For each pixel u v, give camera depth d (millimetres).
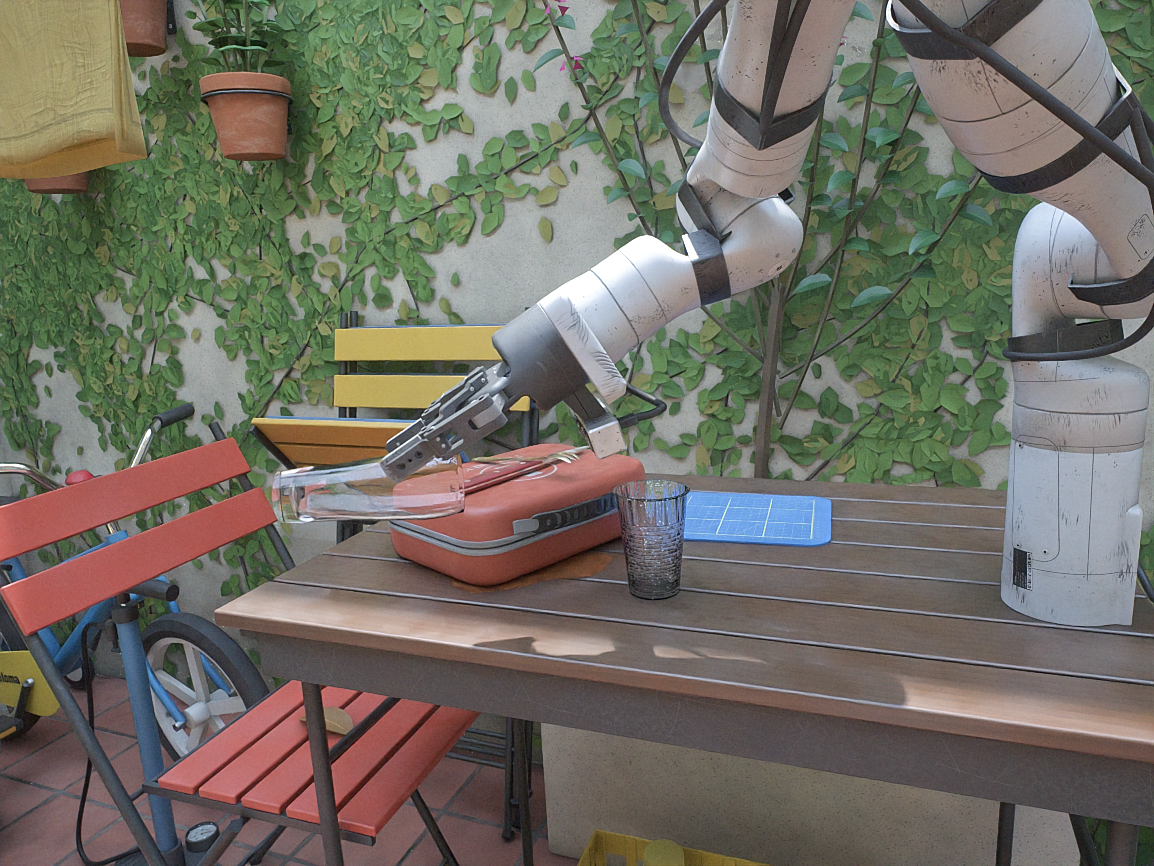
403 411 1647
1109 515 629
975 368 1233
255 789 938
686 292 623
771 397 1314
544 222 1442
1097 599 644
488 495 812
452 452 605
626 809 1365
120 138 624
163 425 1700
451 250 1527
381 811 889
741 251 606
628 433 1474
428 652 689
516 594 772
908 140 1199
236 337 1763
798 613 701
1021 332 637
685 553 854
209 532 1189
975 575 760
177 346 1842
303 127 1582
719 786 1288
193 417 1872
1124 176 515
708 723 619
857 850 1223
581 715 659
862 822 1210
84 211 1850
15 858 1512
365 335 1565
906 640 643
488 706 691
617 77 1338
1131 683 571
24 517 978
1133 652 607
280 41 1561
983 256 1194
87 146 710
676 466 1453
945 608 695
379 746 1010
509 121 1429
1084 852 636
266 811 915
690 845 1333
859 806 1206
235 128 1459
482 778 1673
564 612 728
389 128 1520
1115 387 608
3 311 2029
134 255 1825
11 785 1734
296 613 756
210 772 976
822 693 574
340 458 1368
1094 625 649
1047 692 560
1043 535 651
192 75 1658
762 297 1288
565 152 1403
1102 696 552
